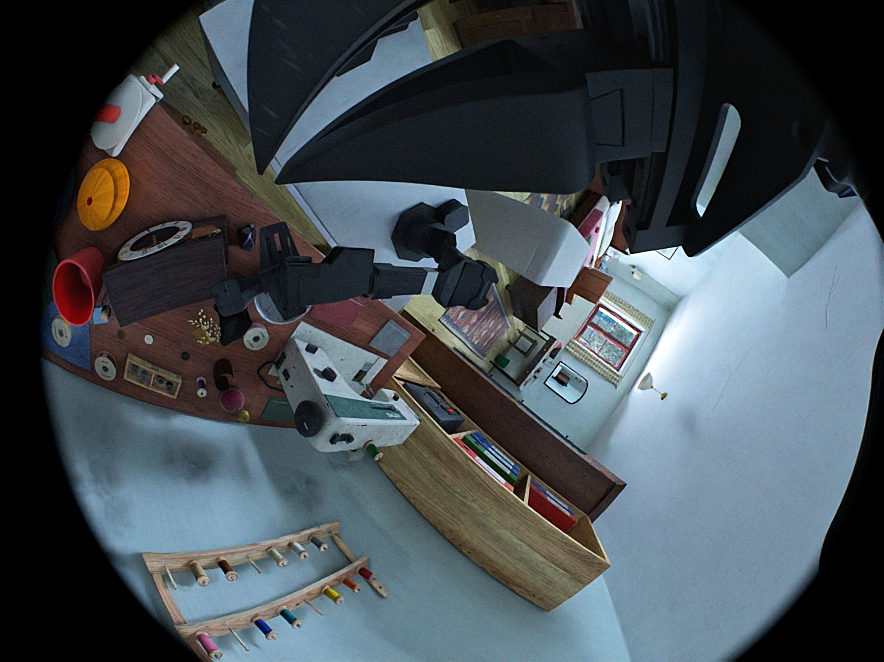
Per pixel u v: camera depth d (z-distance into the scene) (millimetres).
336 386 485
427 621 290
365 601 273
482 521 678
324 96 298
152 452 146
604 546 1138
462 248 990
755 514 279
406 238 715
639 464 1709
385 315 718
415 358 1711
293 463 530
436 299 444
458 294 459
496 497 701
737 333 1236
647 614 324
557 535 590
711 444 929
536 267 1215
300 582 222
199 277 189
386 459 853
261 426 534
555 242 1135
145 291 117
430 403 1053
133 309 104
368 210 584
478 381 1528
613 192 70
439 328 2466
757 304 1031
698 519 599
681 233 54
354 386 787
